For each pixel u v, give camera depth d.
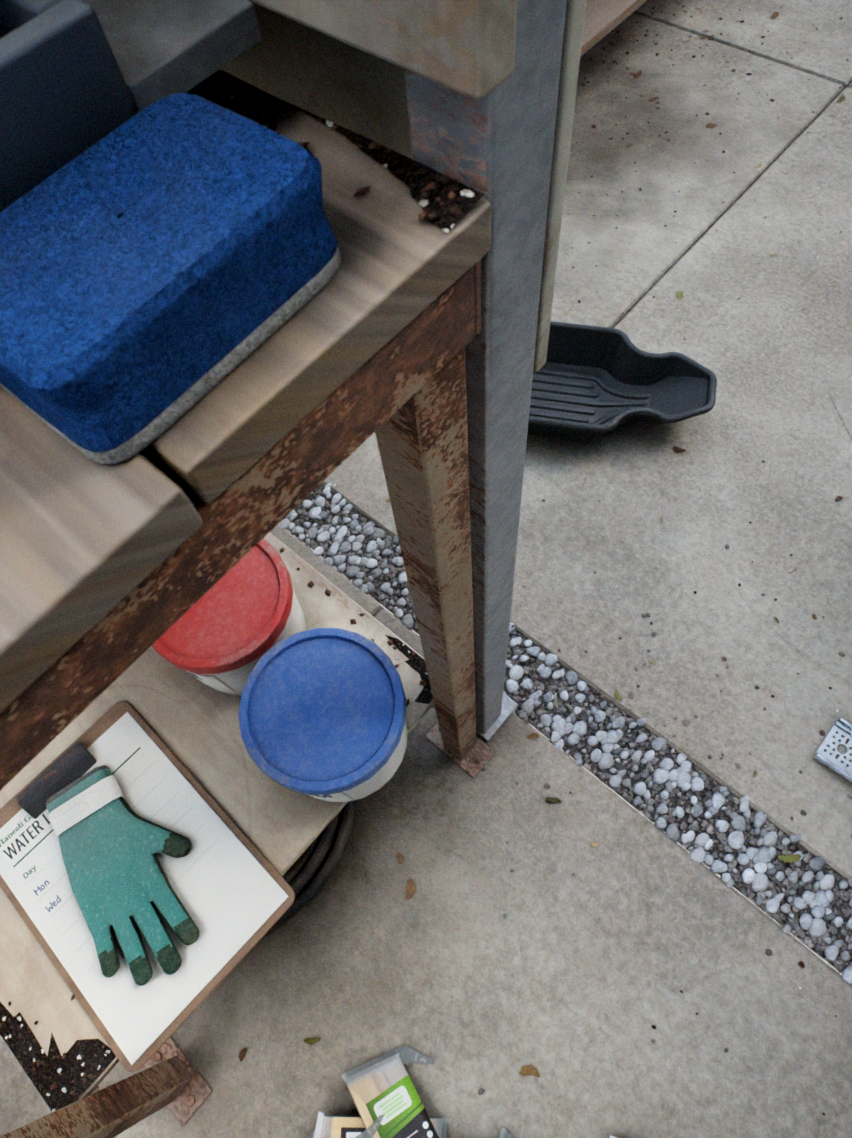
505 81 0.230
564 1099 0.836
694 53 1.665
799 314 1.305
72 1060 0.707
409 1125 0.815
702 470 1.183
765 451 1.187
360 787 0.725
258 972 0.923
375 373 0.265
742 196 1.449
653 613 1.084
